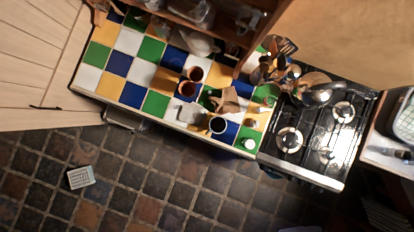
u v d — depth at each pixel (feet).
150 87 3.888
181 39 3.914
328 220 6.828
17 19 2.631
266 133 3.860
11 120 3.055
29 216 6.832
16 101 3.059
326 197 6.842
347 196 6.843
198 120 3.783
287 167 3.842
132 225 6.821
